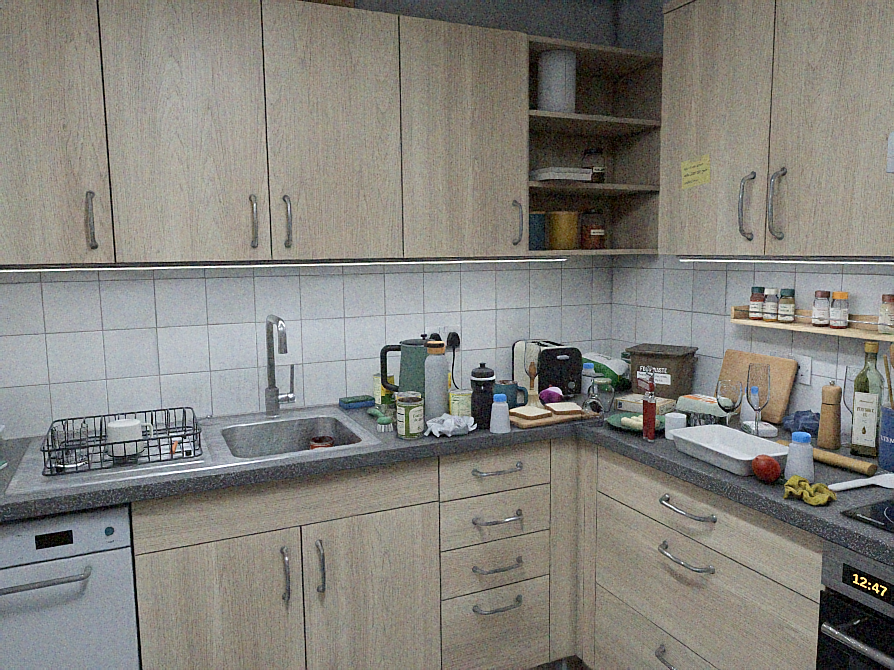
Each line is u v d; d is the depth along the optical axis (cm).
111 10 171.2
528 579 213.3
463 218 218.2
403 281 246.5
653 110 255.6
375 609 191.8
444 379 209.6
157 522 164.8
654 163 256.8
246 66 186.0
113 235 178.5
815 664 142.6
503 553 208.0
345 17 195.9
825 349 198.8
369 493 187.3
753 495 149.8
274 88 189.7
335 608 186.6
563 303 276.7
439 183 213.4
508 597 210.5
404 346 226.7
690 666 176.1
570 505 216.9
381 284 243.1
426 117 209.3
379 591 191.7
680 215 203.8
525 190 226.6
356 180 202.2
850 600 133.1
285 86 190.9
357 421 215.1
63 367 203.7
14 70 164.0
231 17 183.1
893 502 141.2
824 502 140.7
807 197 165.4
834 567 134.9
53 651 158.0
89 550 158.6
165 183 180.5
